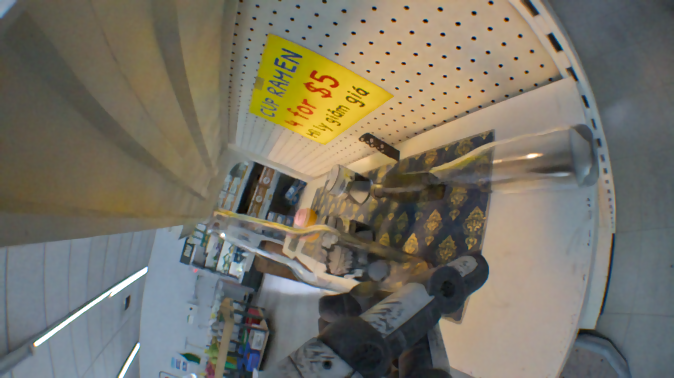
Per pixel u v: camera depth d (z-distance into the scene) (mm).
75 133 84
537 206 183
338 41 288
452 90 307
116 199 177
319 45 304
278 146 751
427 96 341
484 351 171
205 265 5622
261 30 293
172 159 284
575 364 298
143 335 4662
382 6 214
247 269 1991
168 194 370
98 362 1796
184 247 5026
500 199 228
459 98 317
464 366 181
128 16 81
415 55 272
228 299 4170
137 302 4449
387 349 82
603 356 218
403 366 92
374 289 158
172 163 290
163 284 5235
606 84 527
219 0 202
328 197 714
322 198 759
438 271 105
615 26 355
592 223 121
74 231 73
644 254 281
